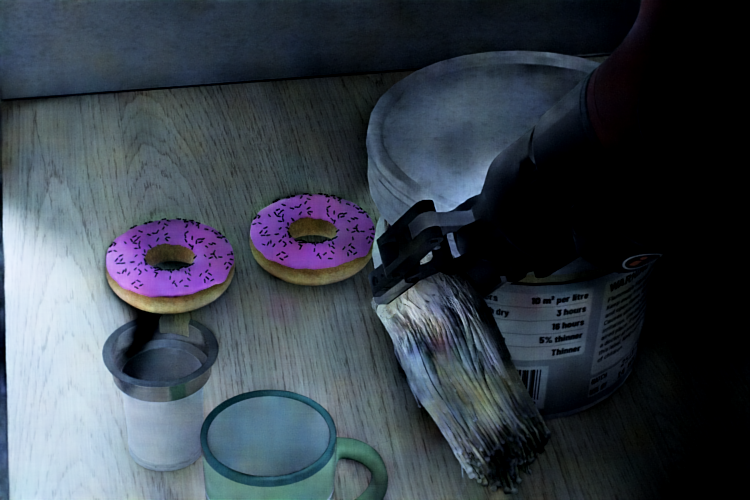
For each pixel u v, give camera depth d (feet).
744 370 4.884
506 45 6.098
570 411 4.711
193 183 5.552
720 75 3.119
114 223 5.384
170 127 5.799
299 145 5.725
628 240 3.365
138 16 5.823
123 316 5.038
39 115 5.846
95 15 5.797
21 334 4.972
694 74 3.144
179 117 5.846
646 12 3.270
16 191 5.509
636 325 4.708
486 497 4.491
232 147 5.711
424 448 4.629
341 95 5.961
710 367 4.892
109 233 5.344
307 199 5.290
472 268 4.008
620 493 4.507
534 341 4.531
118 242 5.127
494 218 3.595
